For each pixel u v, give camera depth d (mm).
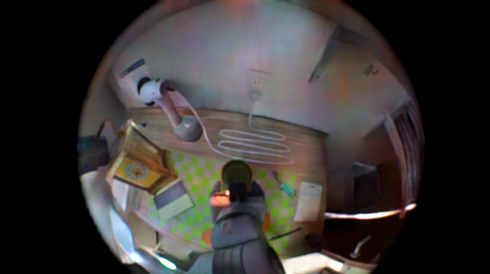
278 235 277
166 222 250
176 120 313
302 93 290
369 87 157
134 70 172
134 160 80
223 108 414
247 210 130
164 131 399
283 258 239
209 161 369
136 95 308
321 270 608
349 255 137
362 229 313
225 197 173
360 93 197
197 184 331
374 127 274
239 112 407
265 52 196
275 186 354
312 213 318
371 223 313
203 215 290
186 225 263
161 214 246
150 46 118
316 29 100
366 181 687
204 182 337
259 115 426
